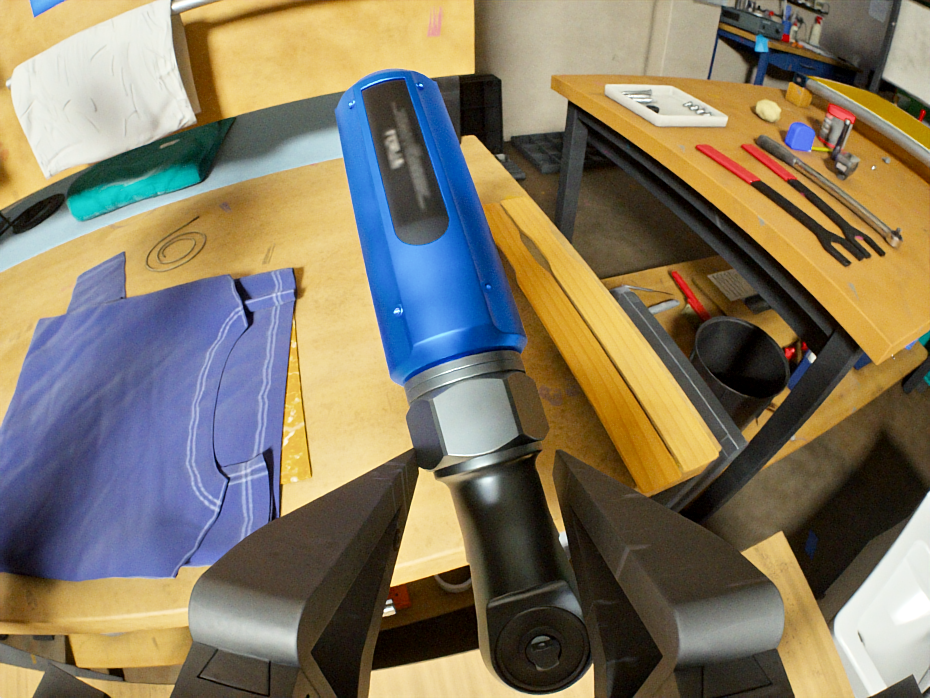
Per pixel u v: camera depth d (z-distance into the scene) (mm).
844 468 1166
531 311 364
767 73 2740
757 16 1999
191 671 50
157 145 730
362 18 422
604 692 79
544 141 2694
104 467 255
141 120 346
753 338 967
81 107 302
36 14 253
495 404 115
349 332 351
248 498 251
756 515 1102
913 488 1073
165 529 223
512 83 2418
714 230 768
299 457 276
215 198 517
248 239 446
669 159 705
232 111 448
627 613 89
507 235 392
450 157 138
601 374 288
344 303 374
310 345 343
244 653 55
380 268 129
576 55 2373
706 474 745
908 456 1158
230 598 57
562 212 1219
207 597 56
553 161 2463
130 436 274
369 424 295
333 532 79
